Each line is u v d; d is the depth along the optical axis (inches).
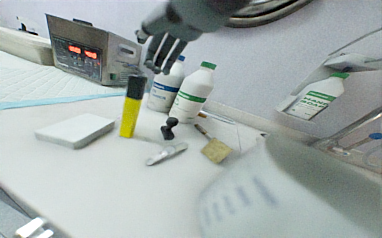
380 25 11.91
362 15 12.02
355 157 16.85
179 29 6.24
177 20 5.18
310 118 15.20
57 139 6.39
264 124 19.17
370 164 15.41
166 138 9.75
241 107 19.85
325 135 17.47
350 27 12.59
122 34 21.53
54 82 14.45
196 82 11.23
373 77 13.52
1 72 12.97
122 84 20.37
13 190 4.47
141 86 6.52
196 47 18.35
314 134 17.90
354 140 16.56
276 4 12.97
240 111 19.59
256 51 16.08
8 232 20.69
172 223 4.89
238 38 16.15
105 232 4.12
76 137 6.73
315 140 17.66
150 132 10.46
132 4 18.85
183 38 7.11
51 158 5.96
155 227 4.62
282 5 12.81
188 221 5.11
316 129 17.54
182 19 5.11
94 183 5.45
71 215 4.28
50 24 15.54
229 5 3.81
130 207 4.99
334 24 12.86
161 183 6.36
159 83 12.97
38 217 6.08
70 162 6.04
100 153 7.03
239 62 17.27
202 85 11.28
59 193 4.76
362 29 12.38
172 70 12.31
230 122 18.58
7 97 9.31
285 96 17.12
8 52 19.78
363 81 13.91
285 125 18.73
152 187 6.03
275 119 18.86
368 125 15.39
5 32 17.35
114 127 9.69
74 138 6.63
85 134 7.13
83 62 16.71
